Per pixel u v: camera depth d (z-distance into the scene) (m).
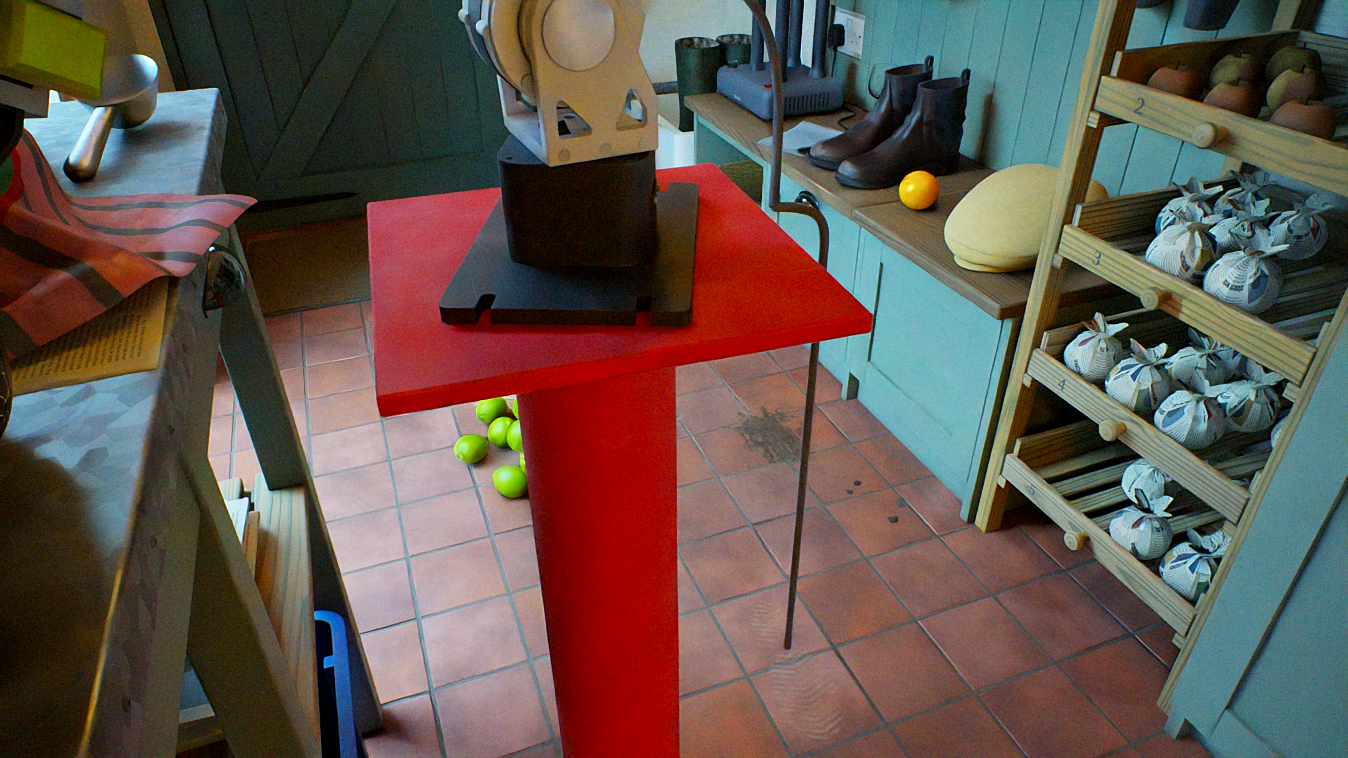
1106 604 1.453
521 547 1.582
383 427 1.903
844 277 1.853
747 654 1.375
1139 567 1.269
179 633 0.422
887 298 1.729
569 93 0.423
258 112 2.654
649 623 0.629
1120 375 1.270
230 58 2.556
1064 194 1.250
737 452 1.811
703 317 0.444
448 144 2.907
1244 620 1.065
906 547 1.573
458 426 1.902
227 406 1.975
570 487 0.549
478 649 1.389
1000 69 1.812
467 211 0.567
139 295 0.461
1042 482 1.432
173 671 0.401
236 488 1.011
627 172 0.447
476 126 2.910
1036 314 1.353
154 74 0.716
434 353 0.417
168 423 0.386
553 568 0.602
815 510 1.657
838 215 1.824
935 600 1.464
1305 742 1.031
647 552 0.591
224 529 0.545
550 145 0.432
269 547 0.928
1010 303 1.373
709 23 2.990
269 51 2.583
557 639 0.647
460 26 2.736
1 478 0.334
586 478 0.542
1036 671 1.344
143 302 0.454
